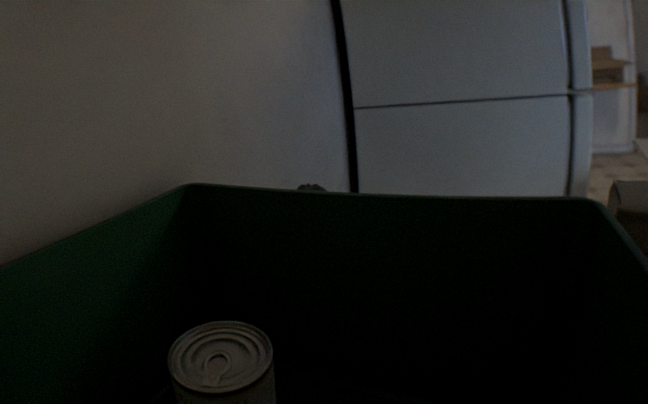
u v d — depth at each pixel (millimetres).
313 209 286
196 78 425
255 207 321
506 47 663
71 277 255
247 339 241
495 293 198
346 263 272
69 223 278
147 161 354
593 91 2201
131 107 341
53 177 270
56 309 241
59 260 249
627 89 2191
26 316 222
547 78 615
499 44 672
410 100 822
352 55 894
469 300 210
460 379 213
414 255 236
